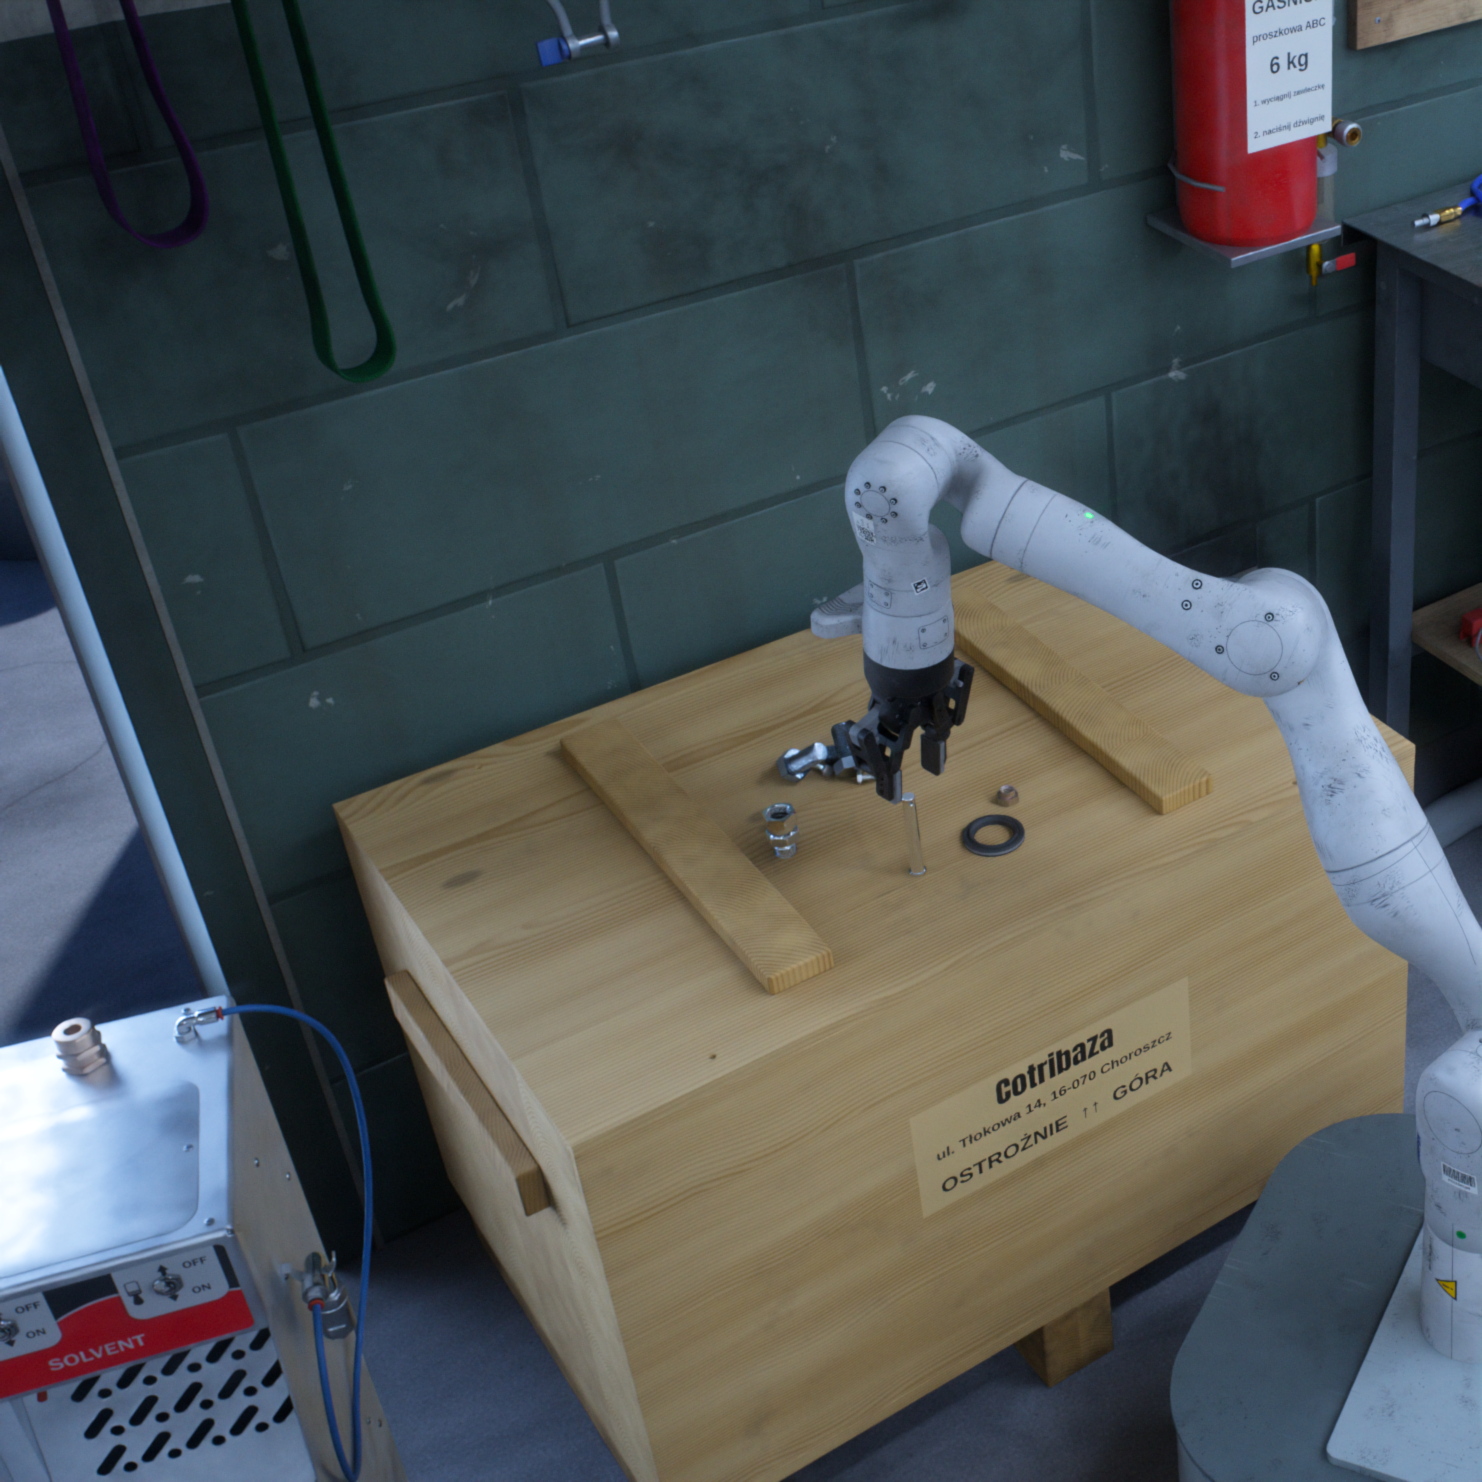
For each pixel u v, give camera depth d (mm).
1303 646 1674
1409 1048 2660
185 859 2054
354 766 2122
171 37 1743
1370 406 2798
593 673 2247
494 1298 2337
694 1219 1819
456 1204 2434
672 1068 1776
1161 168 2423
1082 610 2360
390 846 2016
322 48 1817
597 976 1868
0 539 3581
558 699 2234
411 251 1939
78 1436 1585
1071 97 2305
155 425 1866
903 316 2292
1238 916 2097
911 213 2244
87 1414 1583
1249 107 2240
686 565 2259
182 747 2004
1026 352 2414
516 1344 2287
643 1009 1834
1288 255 2597
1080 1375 2256
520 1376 2253
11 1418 1544
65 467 1834
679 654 2301
